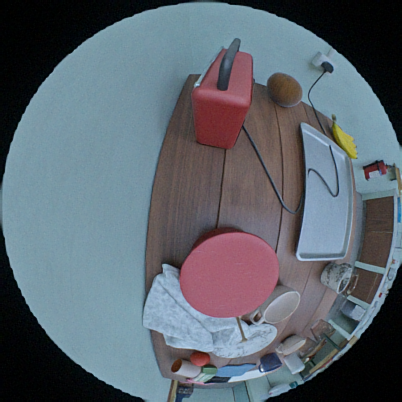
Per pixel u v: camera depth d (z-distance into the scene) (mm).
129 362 88
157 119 228
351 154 232
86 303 75
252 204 263
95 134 90
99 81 55
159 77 163
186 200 263
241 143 272
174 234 259
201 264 173
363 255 787
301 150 272
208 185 265
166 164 268
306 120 280
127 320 156
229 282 171
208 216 261
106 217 138
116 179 150
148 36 53
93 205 112
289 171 268
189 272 171
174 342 196
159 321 210
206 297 169
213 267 173
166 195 264
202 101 135
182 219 261
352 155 230
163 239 258
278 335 235
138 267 236
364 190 858
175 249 257
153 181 283
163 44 99
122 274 173
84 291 80
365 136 247
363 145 323
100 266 120
